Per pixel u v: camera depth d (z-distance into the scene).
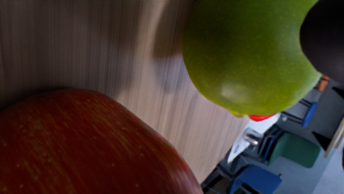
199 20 0.109
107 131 0.065
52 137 0.061
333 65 0.050
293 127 3.282
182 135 0.180
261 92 0.095
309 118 2.736
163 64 0.135
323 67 0.053
